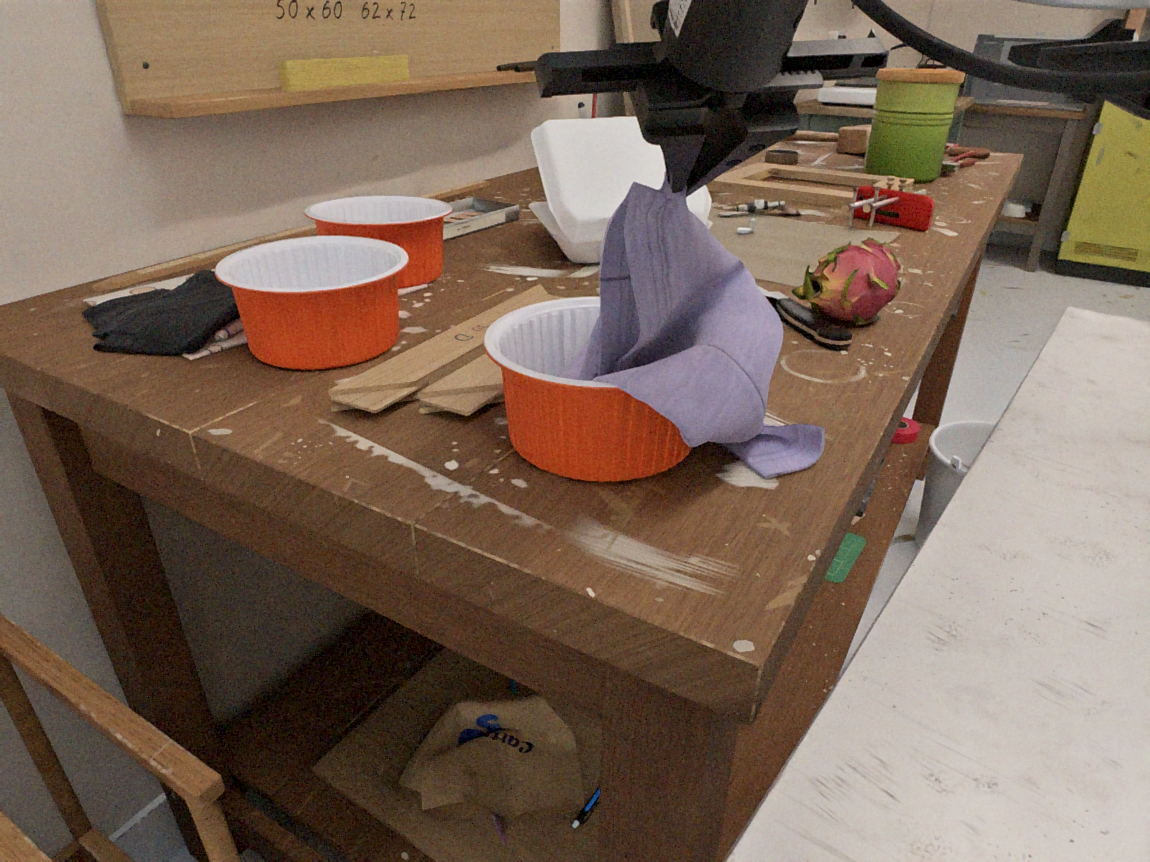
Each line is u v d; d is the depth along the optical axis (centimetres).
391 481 48.1
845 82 277.9
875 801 30.1
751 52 31.5
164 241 92.0
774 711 119.1
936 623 39.2
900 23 21.2
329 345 61.9
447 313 75.9
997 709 34.2
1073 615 39.7
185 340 65.7
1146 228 363.0
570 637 40.8
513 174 146.0
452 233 101.4
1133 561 43.7
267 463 50.0
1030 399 62.9
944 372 198.2
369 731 113.8
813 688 123.3
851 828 29.0
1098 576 42.5
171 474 71.3
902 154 138.2
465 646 57.1
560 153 90.4
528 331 54.3
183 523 104.4
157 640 93.3
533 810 102.4
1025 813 29.6
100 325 70.9
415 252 80.5
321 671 125.8
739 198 127.4
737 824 102.1
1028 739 32.7
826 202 122.7
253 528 67.1
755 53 31.6
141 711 97.6
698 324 49.6
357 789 105.0
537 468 49.7
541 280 85.8
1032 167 427.4
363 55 108.2
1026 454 54.8
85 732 99.2
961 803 30.0
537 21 140.3
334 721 116.8
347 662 127.7
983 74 20.0
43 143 77.9
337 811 103.3
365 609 143.7
